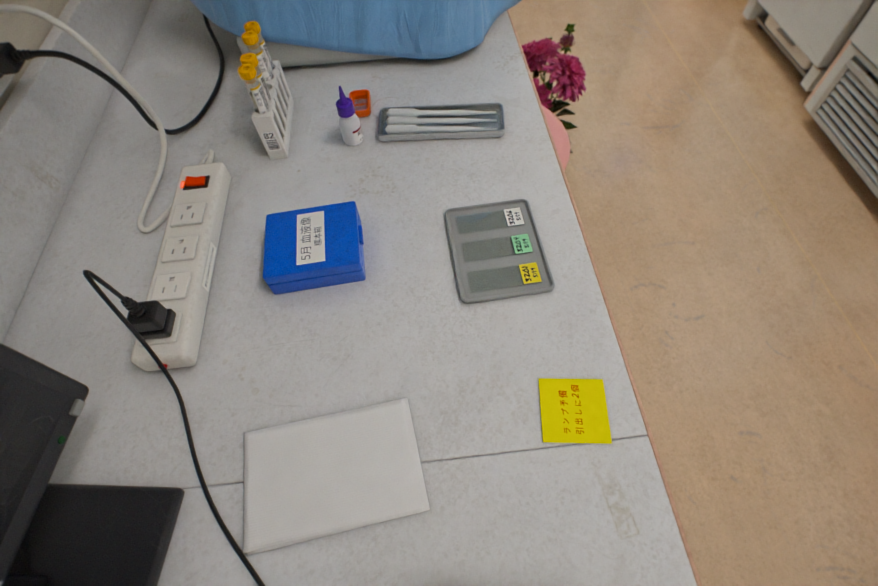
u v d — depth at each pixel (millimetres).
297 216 518
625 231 1500
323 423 425
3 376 295
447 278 506
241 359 468
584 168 1654
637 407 423
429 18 639
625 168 1644
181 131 638
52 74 601
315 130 644
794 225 1479
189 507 398
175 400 449
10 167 524
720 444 1146
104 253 549
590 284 493
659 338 1301
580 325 468
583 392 431
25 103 554
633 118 1778
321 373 456
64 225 576
